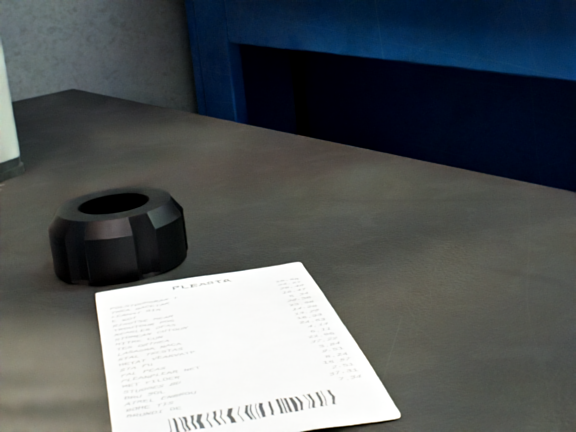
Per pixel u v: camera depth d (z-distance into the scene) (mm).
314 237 453
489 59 621
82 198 452
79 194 548
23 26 802
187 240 466
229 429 304
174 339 365
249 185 534
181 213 447
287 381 328
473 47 628
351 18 703
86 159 614
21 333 388
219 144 616
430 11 648
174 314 385
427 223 456
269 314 377
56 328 389
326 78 877
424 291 388
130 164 594
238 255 442
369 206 484
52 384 347
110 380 341
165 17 865
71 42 825
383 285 397
